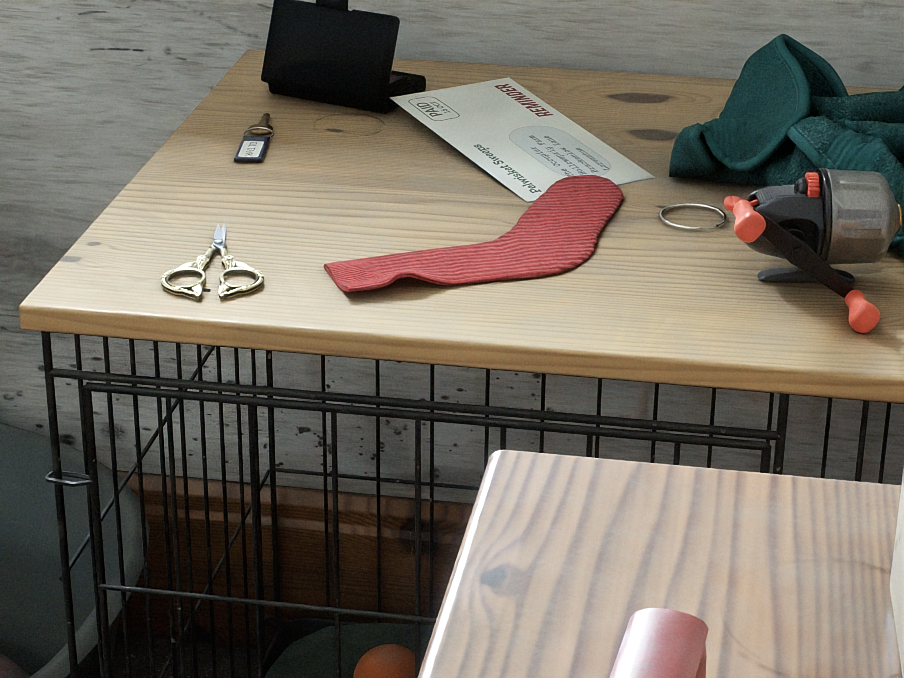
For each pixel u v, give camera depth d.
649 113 1.631
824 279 1.281
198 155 1.533
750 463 1.892
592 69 1.757
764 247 1.303
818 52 1.717
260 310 1.278
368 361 1.915
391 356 1.252
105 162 1.874
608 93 1.676
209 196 1.456
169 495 1.998
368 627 1.960
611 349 1.232
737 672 0.595
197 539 2.009
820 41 1.713
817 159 1.400
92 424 1.325
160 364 1.955
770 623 0.619
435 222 1.415
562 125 1.579
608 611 0.624
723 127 1.517
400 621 2.009
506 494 0.689
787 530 0.669
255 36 1.797
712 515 0.677
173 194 1.459
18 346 1.974
